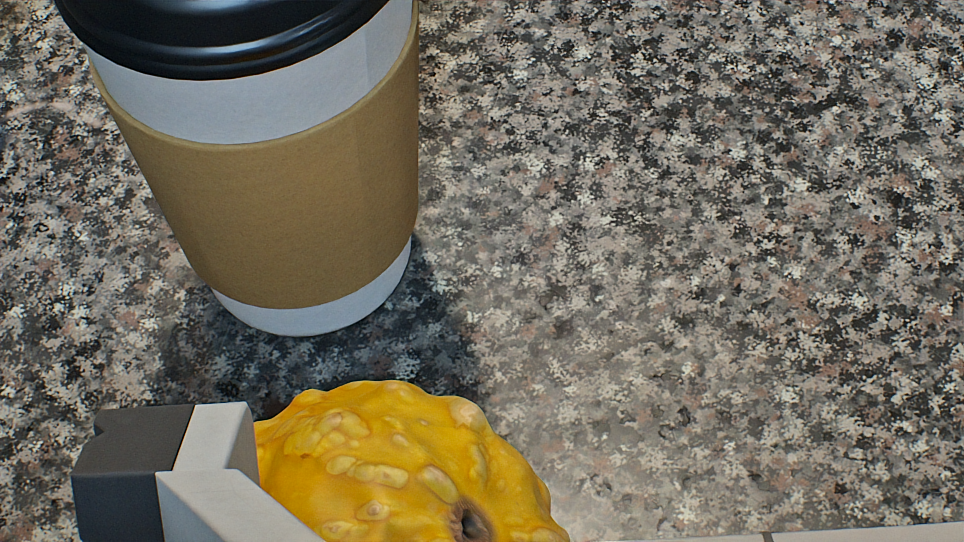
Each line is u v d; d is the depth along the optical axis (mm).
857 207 444
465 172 456
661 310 430
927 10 479
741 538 153
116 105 374
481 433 342
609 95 468
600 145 459
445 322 431
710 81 468
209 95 355
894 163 451
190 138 368
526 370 423
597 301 432
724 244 440
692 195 448
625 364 422
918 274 432
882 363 419
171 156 373
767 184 449
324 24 350
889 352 420
